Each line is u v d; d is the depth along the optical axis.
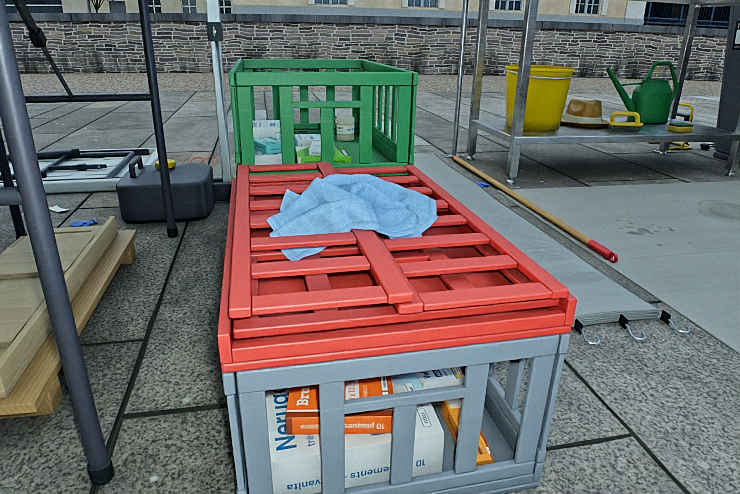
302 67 1.601
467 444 0.635
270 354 0.522
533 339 0.592
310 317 0.543
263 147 1.142
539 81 2.116
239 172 0.974
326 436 0.581
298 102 1.073
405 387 0.737
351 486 0.650
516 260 0.650
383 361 0.556
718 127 2.691
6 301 0.950
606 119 2.597
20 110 0.502
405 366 0.565
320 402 0.562
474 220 0.784
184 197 1.623
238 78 1.030
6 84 0.487
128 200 1.594
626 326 1.077
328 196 0.744
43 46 1.147
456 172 2.242
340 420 0.577
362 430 0.646
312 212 0.700
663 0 2.383
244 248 0.632
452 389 0.597
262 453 0.571
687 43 2.544
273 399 0.707
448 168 2.310
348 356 0.543
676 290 1.250
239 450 0.560
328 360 0.540
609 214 1.790
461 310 0.569
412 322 0.597
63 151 2.330
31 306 0.935
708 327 1.088
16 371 0.786
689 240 1.570
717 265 1.396
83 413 0.640
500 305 0.578
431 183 0.976
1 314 0.905
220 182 1.840
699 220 1.750
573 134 2.157
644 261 1.413
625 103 2.486
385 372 0.562
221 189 1.832
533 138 2.081
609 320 1.105
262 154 1.135
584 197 1.978
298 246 0.659
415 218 0.752
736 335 1.059
